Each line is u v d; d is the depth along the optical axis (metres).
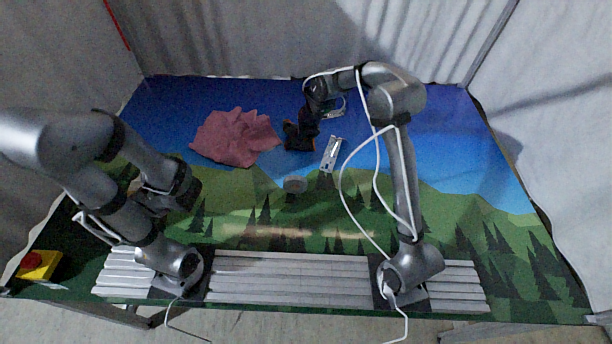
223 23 1.035
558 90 0.770
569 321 0.628
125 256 0.671
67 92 0.843
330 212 0.801
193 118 1.051
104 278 0.638
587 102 0.689
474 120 1.062
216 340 1.228
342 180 0.874
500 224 0.782
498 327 0.881
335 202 0.822
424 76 1.197
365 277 0.647
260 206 0.811
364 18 1.009
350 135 1.002
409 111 0.418
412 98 0.408
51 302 0.739
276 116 1.063
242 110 1.083
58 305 0.788
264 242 0.741
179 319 1.278
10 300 1.319
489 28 1.012
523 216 0.799
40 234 0.747
